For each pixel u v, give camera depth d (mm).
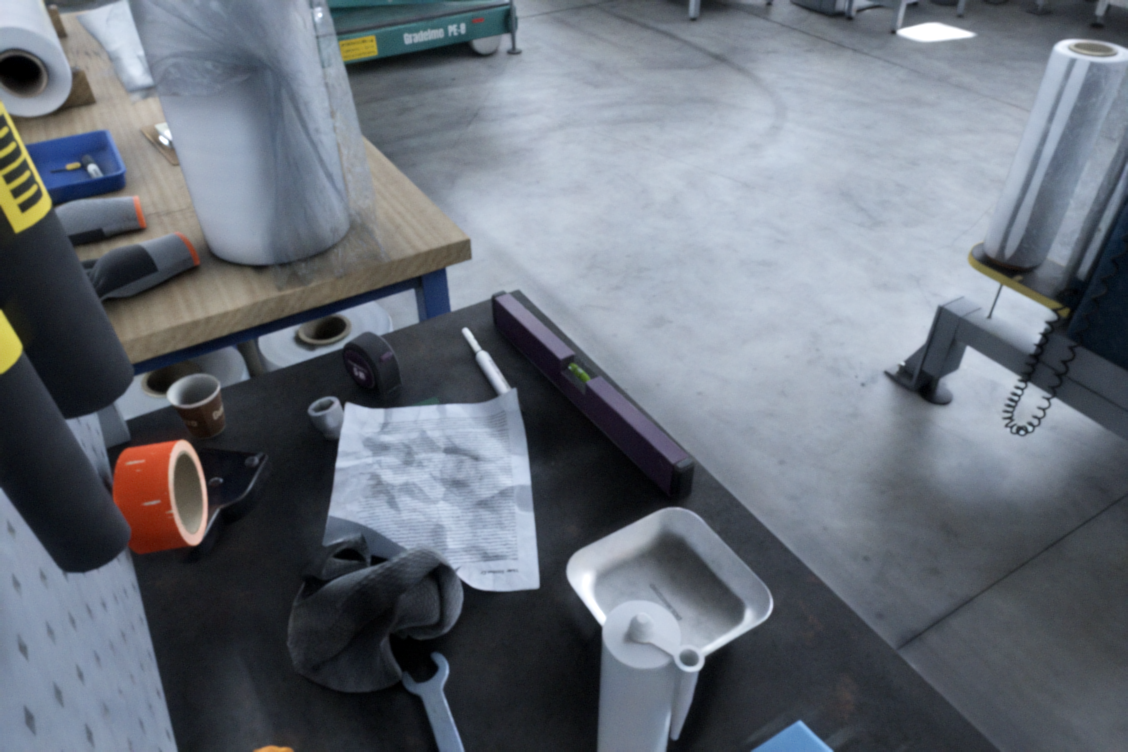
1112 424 1871
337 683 707
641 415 901
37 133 1623
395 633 742
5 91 1560
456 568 775
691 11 5213
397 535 832
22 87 1614
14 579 378
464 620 756
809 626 747
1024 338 2052
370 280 1221
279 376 1042
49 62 1583
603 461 916
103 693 454
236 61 1026
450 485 885
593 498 873
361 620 704
